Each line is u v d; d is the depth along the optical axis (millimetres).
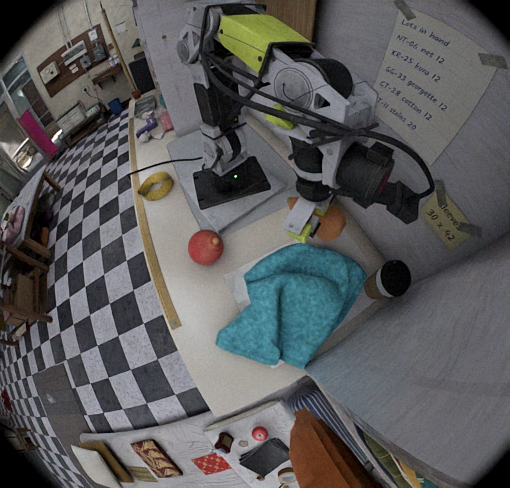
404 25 84
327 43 211
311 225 282
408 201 193
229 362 317
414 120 185
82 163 1790
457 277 175
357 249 409
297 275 346
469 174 146
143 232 427
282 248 404
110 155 1775
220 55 178
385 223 352
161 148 566
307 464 64
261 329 324
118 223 1351
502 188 101
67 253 1233
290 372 309
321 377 218
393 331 207
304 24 183
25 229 869
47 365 764
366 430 94
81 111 1788
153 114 680
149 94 843
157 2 149
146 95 842
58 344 882
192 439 677
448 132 146
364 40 155
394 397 93
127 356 939
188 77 417
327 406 676
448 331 110
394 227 333
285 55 113
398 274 276
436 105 139
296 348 316
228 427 688
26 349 752
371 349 205
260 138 569
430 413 53
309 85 115
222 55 180
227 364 315
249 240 419
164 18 208
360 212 411
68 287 1103
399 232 325
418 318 182
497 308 67
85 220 1378
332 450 67
